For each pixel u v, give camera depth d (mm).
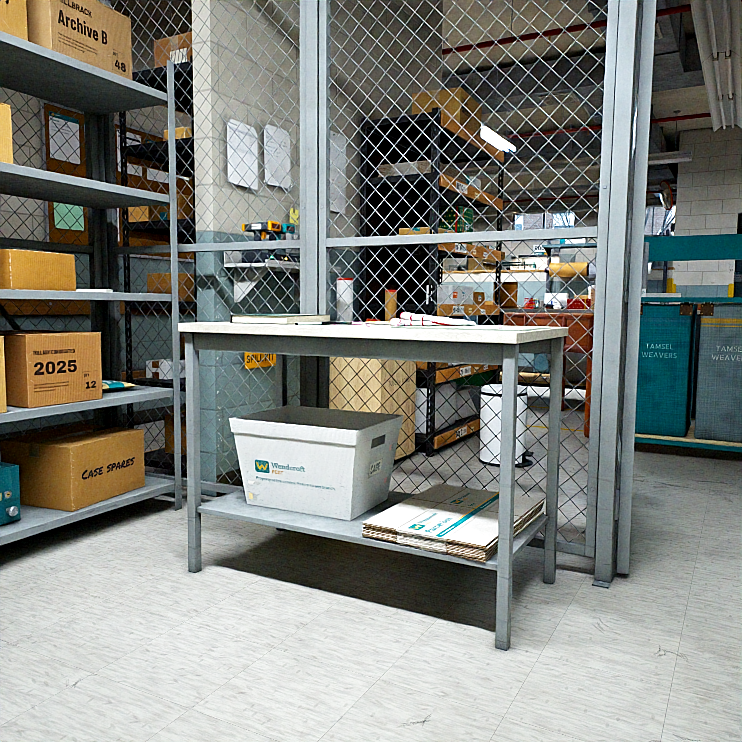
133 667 1697
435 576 2276
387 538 1945
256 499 2288
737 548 2578
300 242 2686
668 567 2380
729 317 3938
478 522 1993
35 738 1423
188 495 2270
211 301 3100
